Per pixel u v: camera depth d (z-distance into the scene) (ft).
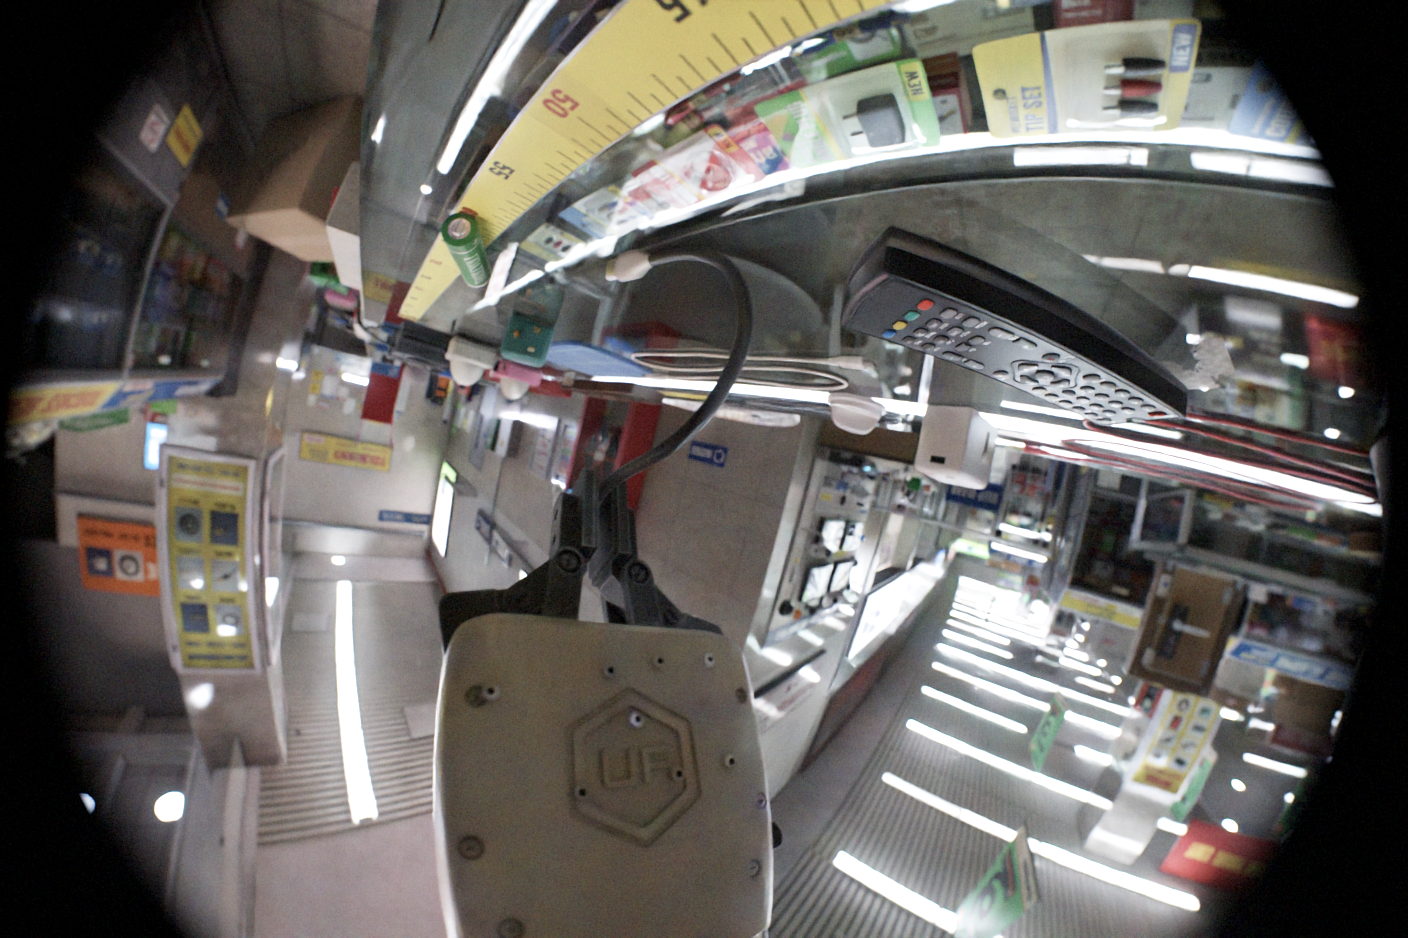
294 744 7.325
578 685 0.296
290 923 2.861
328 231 0.606
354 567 19.366
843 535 9.066
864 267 0.371
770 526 6.978
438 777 0.204
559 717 0.270
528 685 0.274
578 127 0.289
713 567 7.704
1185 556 2.187
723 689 0.371
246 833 4.002
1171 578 2.605
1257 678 2.845
